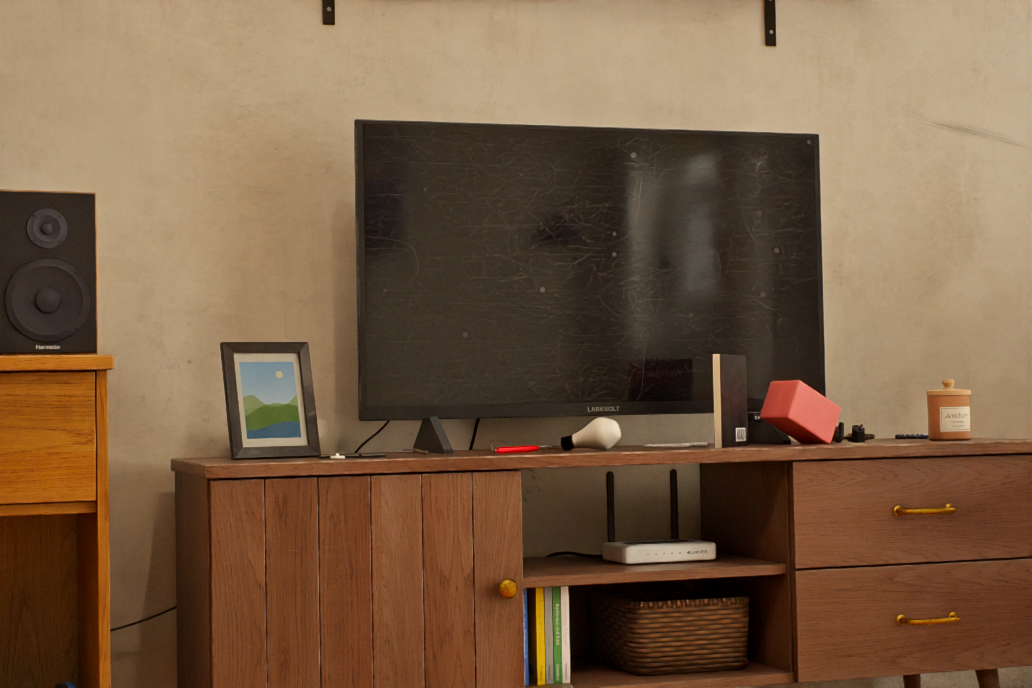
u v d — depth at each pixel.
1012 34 4.027
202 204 3.442
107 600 2.880
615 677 3.265
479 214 3.393
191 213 3.435
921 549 3.351
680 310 3.515
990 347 3.978
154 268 3.409
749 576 3.443
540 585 3.144
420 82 3.589
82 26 3.385
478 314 3.385
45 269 2.985
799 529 3.273
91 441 2.881
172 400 3.410
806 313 3.602
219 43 3.465
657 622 3.276
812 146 3.620
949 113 3.968
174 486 3.405
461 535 3.072
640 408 3.482
